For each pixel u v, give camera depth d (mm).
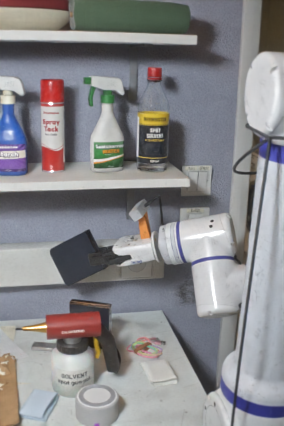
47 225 1438
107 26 1132
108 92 1244
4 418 1058
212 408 974
